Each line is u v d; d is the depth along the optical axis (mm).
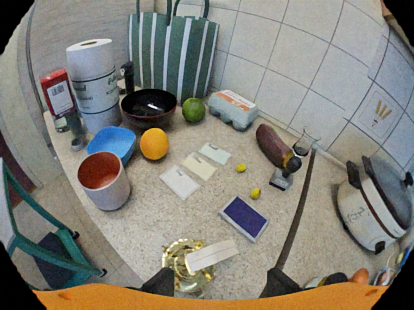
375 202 218
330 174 431
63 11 264
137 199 282
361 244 250
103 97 318
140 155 358
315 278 197
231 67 553
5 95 414
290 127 535
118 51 557
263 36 428
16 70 430
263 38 432
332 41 316
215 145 428
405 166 285
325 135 466
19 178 913
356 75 318
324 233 287
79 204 1010
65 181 1099
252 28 433
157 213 272
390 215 179
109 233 225
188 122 478
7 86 403
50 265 436
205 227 271
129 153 317
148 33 419
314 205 340
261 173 386
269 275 85
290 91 473
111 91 331
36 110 378
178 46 395
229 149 426
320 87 407
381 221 198
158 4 570
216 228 273
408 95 206
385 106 290
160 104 464
